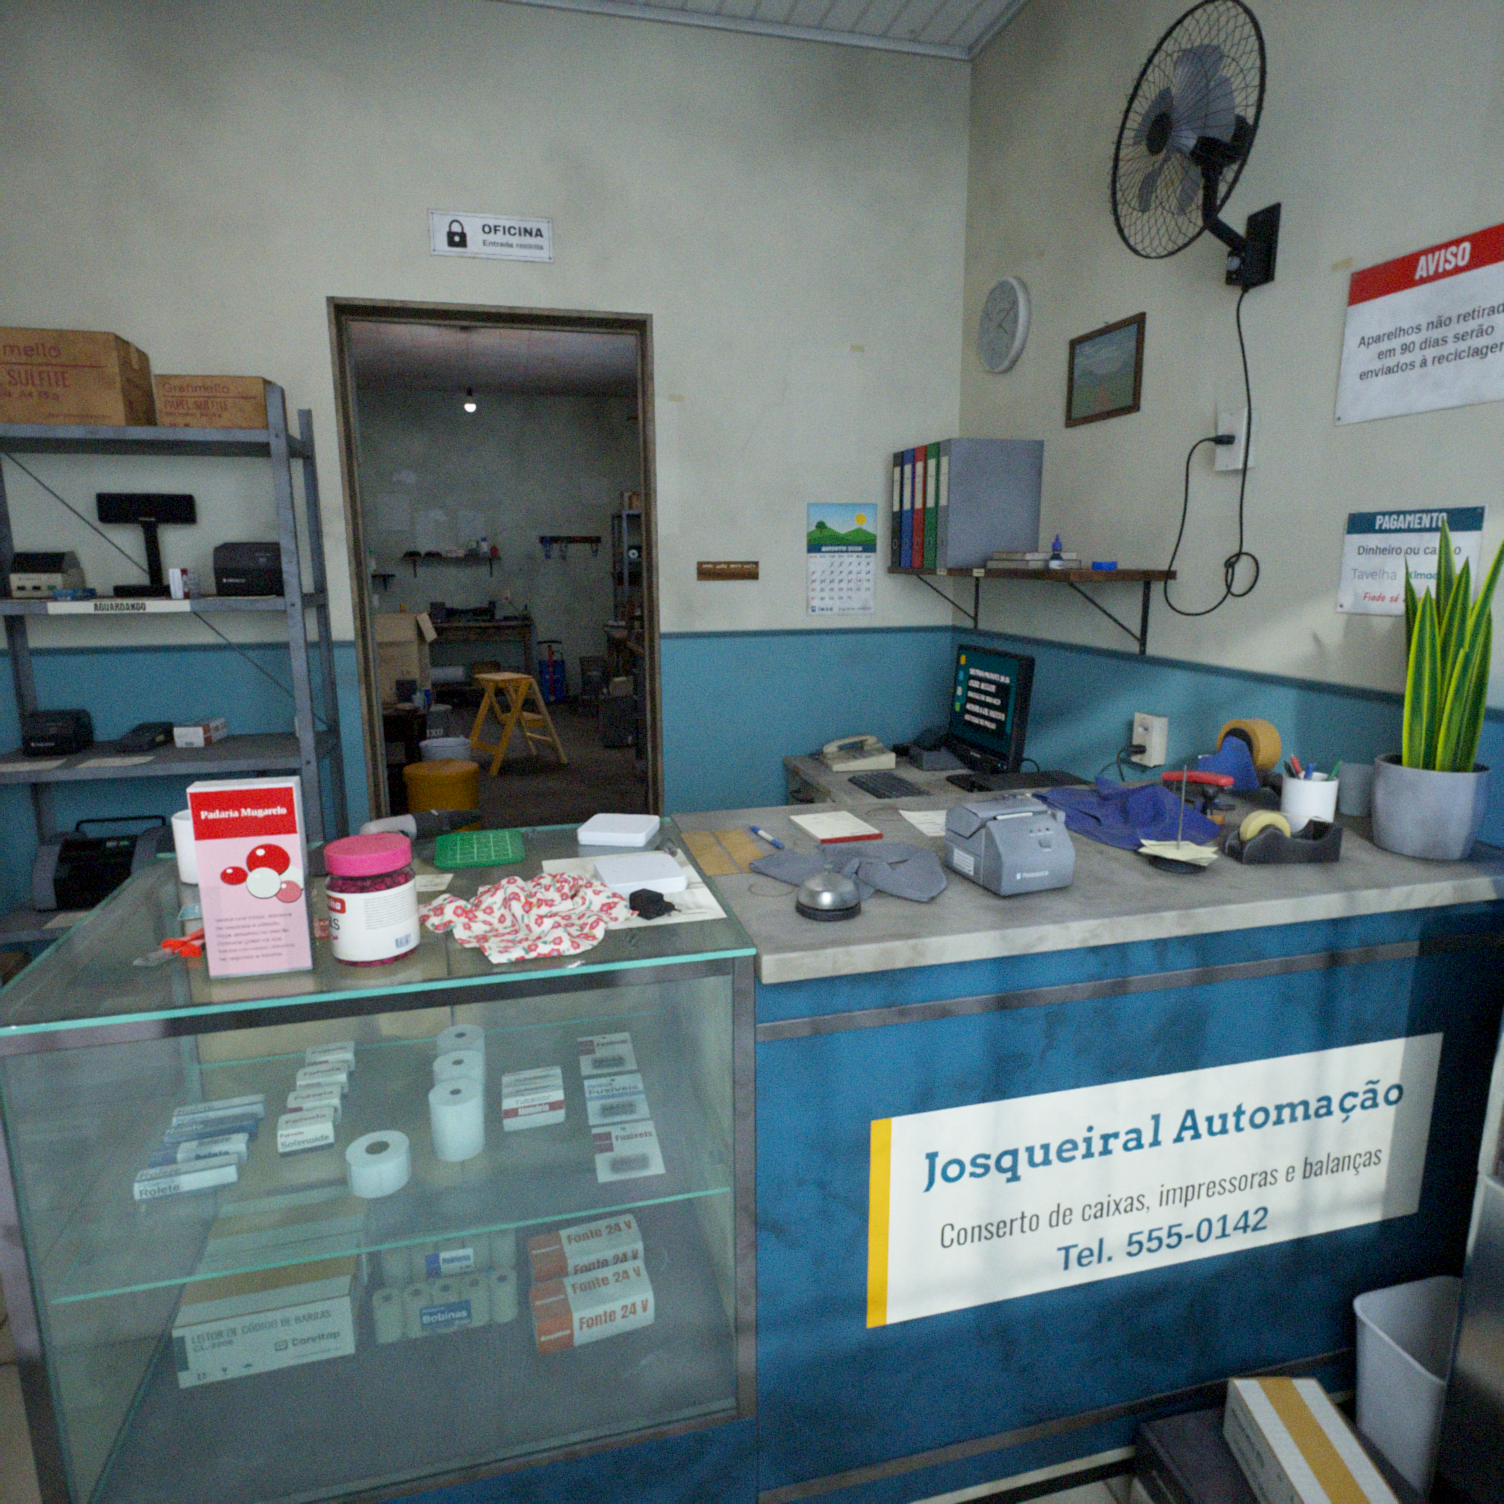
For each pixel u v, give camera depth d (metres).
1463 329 1.499
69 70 2.410
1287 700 1.882
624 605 8.772
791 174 2.877
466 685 9.038
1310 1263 1.450
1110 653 2.425
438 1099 1.266
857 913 1.216
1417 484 1.592
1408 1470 1.365
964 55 2.914
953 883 1.338
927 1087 1.223
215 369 2.607
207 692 2.750
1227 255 1.895
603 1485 1.215
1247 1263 1.418
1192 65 2.040
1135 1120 1.315
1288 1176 1.405
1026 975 1.229
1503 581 1.464
